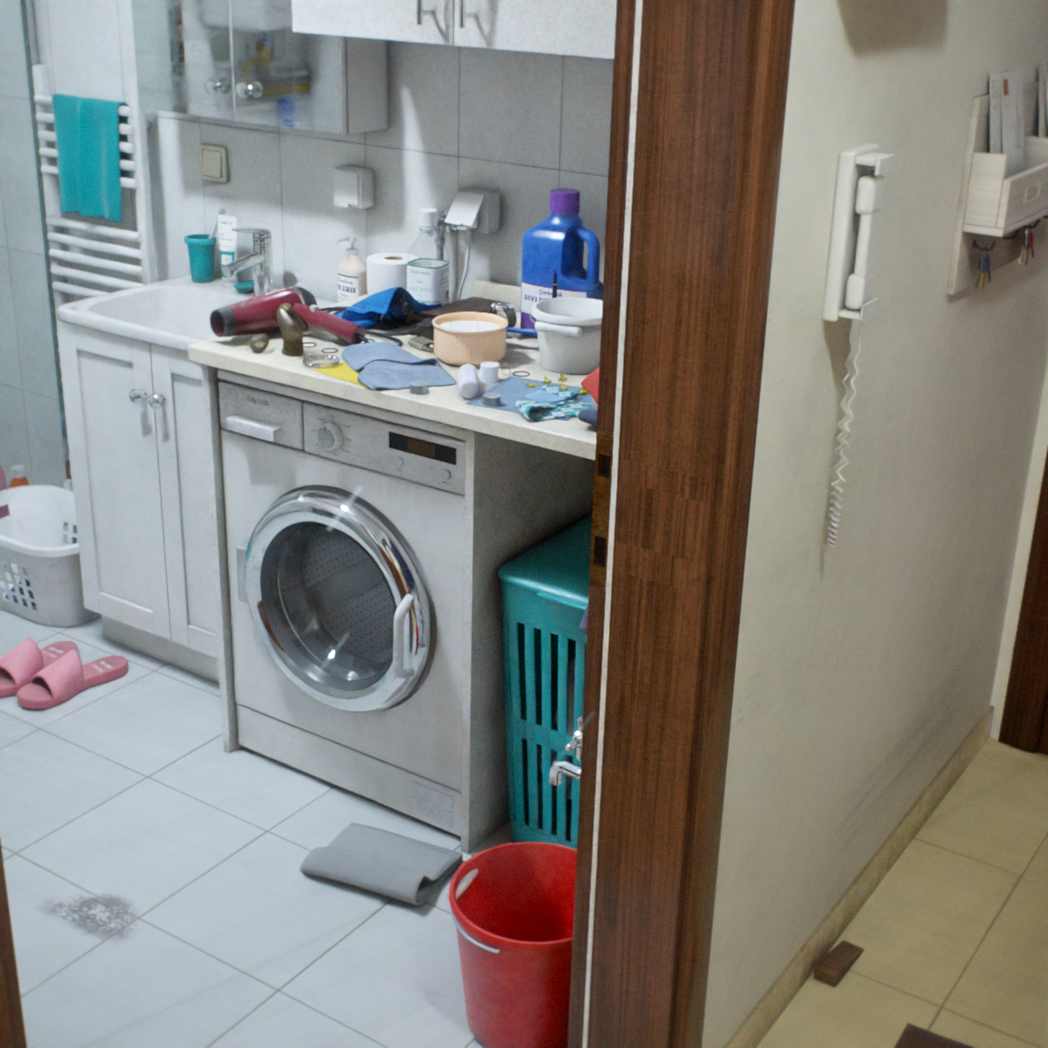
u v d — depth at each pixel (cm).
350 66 303.7
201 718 330.2
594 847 202.3
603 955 208.1
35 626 369.7
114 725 326.4
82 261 370.6
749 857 217.2
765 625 200.7
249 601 294.0
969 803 306.8
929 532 256.8
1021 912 273.4
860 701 245.7
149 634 354.3
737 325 168.6
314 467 279.2
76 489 344.8
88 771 308.9
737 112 159.0
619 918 204.3
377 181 324.4
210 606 332.1
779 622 204.9
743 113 159.5
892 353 218.5
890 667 255.9
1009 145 233.4
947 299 234.7
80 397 334.0
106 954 255.5
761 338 175.1
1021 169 239.3
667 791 192.7
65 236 372.2
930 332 231.4
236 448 289.5
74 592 364.9
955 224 229.2
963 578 283.6
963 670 300.6
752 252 166.2
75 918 264.1
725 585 182.0
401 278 308.0
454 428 257.3
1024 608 317.3
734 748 201.6
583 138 292.8
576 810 274.1
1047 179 239.6
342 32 278.8
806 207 179.5
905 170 205.3
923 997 251.0
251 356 275.8
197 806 298.0
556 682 292.6
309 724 302.3
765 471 188.0
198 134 349.6
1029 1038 242.4
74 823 291.4
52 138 363.1
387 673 279.1
